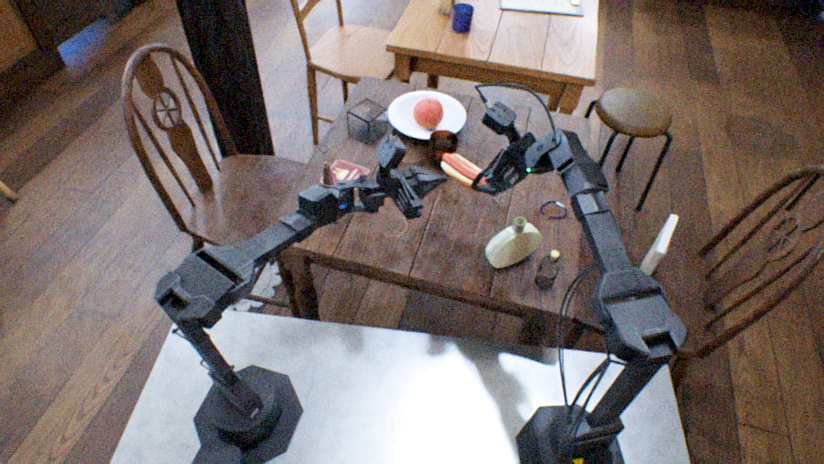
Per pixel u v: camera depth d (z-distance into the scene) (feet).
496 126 2.965
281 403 3.488
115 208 7.313
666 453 3.351
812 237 7.268
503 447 3.359
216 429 3.207
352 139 4.649
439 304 6.387
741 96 9.572
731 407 5.585
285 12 11.257
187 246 6.891
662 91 9.599
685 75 9.992
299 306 4.647
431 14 6.251
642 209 7.551
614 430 2.905
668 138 6.587
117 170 7.832
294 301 5.559
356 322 6.191
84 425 5.292
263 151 7.640
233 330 3.879
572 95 5.696
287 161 5.825
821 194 3.679
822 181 8.064
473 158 4.518
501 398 3.579
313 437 3.373
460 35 5.931
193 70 5.025
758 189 7.900
